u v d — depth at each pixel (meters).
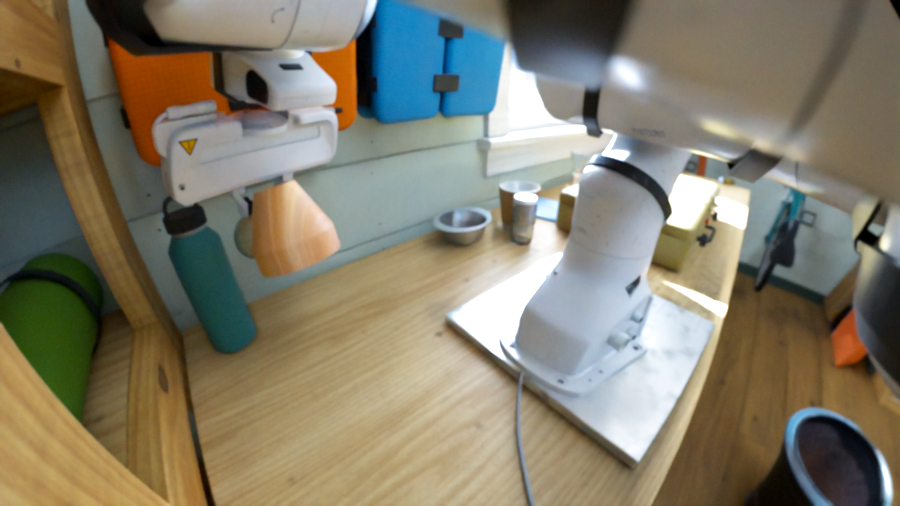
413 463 0.301
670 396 0.327
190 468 0.257
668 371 0.360
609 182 0.321
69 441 0.109
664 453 0.283
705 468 0.965
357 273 0.634
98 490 0.112
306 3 0.151
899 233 0.061
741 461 0.948
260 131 0.276
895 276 0.060
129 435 0.227
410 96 0.540
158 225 0.427
